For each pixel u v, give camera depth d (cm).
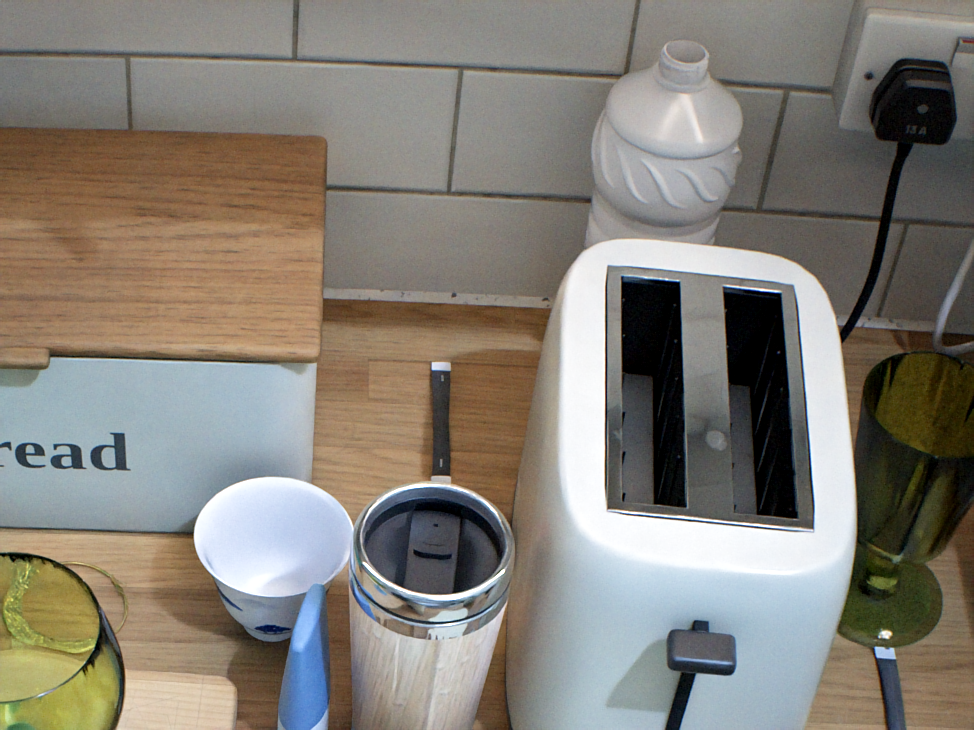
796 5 117.7
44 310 113.5
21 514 123.7
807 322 110.3
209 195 119.5
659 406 116.4
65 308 113.6
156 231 117.5
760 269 112.7
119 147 122.0
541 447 108.6
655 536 100.9
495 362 134.6
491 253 134.8
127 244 116.8
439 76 123.2
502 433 130.8
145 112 126.1
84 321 113.0
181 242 117.0
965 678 120.4
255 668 119.4
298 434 118.8
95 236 117.2
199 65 123.0
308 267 116.0
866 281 128.3
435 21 119.9
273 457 119.3
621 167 117.0
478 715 117.9
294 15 119.8
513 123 126.0
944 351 134.6
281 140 122.7
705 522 101.6
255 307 114.0
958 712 119.0
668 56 113.2
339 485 127.8
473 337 135.9
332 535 117.8
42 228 117.5
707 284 111.6
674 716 107.5
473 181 129.9
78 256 116.1
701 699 106.5
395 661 105.6
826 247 133.1
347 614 121.9
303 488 117.9
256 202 119.2
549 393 108.7
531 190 130.3
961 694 119.7
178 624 121.2
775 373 111.5
